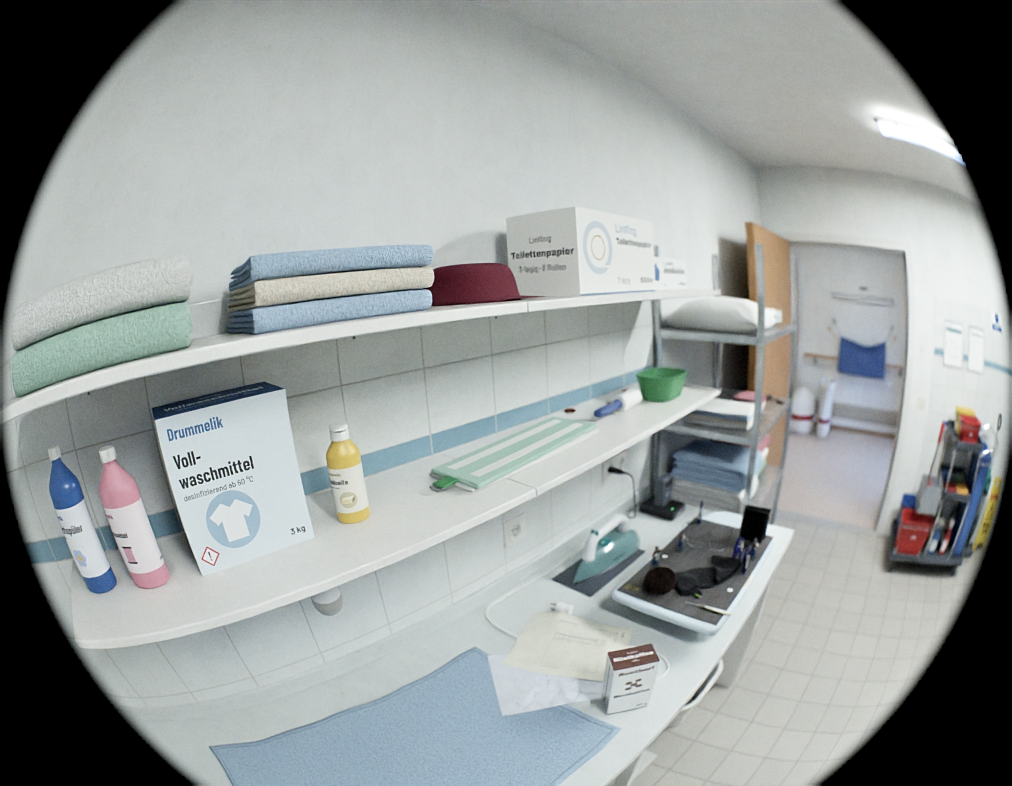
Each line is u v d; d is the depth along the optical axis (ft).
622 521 4.554
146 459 1.979
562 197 4.195
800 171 8.054
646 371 4.853
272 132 2.277
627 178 4.953
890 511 7.567
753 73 4.044
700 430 5.384
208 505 1.809
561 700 2.712
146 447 1.979
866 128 4.350
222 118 1.997
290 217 2.503
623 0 2.940
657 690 2.678
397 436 3.239
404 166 3.005
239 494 1.938
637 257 3.667
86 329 1.096
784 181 8.454
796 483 11.611
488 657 3.239
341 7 2.285
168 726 1.596
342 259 1.926
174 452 1.671
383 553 2.134
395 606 3.352
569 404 4.558
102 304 1.128
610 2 3.015
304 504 2.217
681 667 2.870
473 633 3.573
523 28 3.549
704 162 6.591
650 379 4.508
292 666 2.694
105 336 1.161
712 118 6.144
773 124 5.780
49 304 0.886
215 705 2.101
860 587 6.319
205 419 1.790
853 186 7.101
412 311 2.277
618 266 3.459
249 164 2.227
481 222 3.563
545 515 4.515
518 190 3.794
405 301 2.205
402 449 3.280
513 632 3.569
